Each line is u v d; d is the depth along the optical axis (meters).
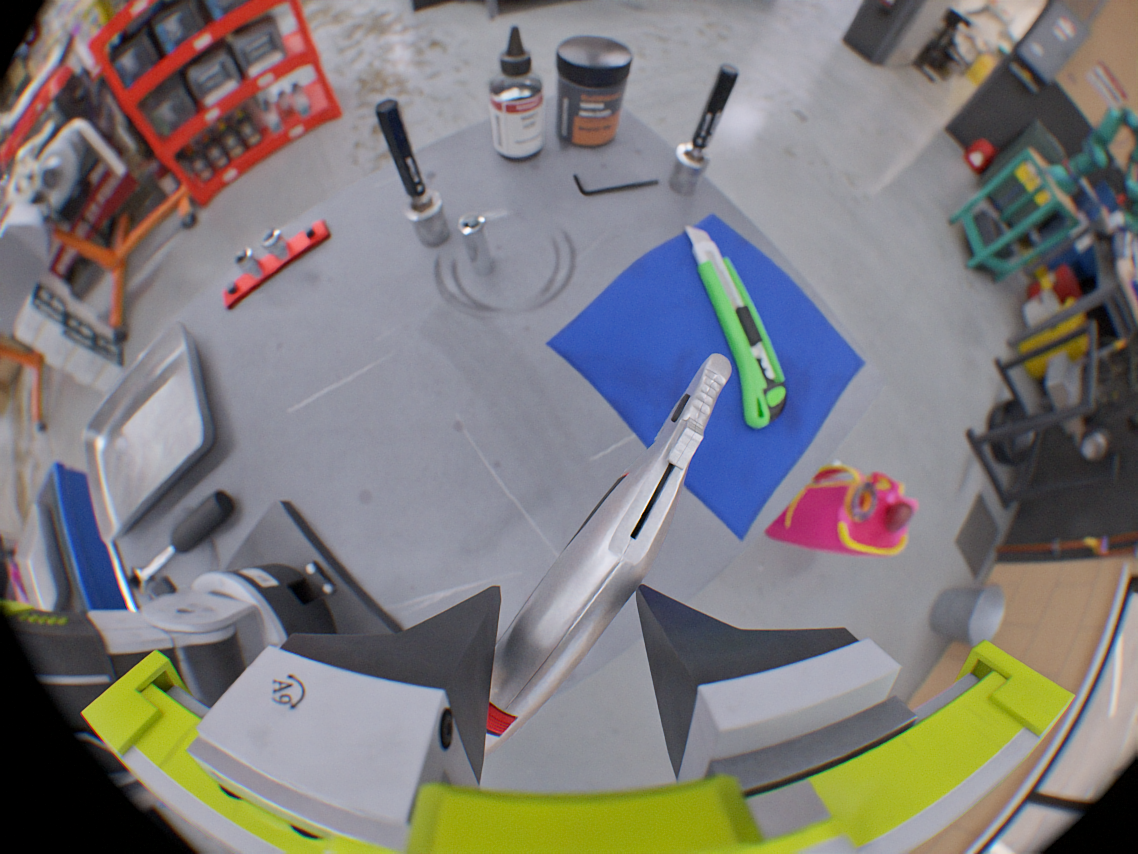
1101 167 0.769
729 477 0.288
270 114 1.211
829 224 1.610
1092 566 0.571
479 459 0.269
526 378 0.296
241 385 0.252
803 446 0.305
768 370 0.314
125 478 0.176
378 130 1.466
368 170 1.374
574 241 0.346
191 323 0.258
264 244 0.262
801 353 0.337
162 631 0.061
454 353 0.294
